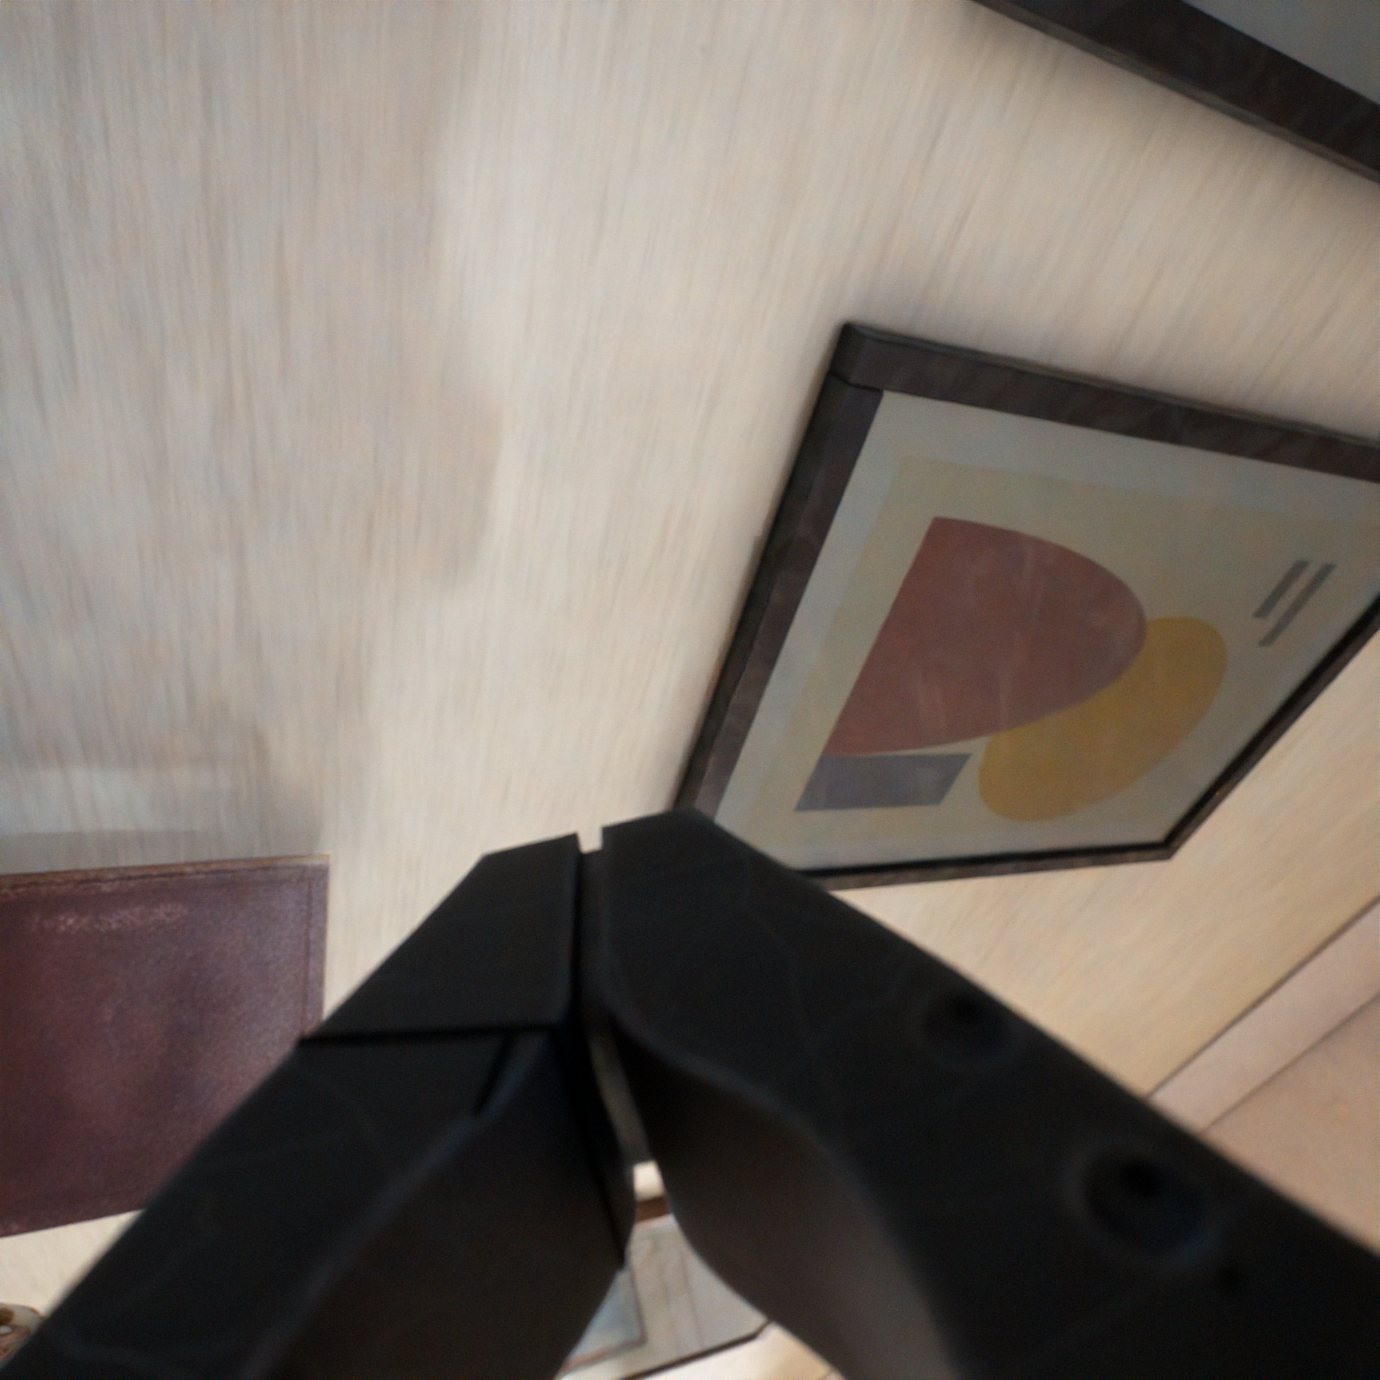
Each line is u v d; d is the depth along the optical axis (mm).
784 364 377
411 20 264
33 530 324
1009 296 391
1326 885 1061
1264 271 427
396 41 266
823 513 407
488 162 294
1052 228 376
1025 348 412
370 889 514
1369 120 363
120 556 340
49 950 385
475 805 495
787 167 325
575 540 401
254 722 410
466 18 268
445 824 498
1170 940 1015
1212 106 356
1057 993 1013
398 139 282
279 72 262
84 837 423
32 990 378
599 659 453
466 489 367
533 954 53
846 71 310
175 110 260
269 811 449
